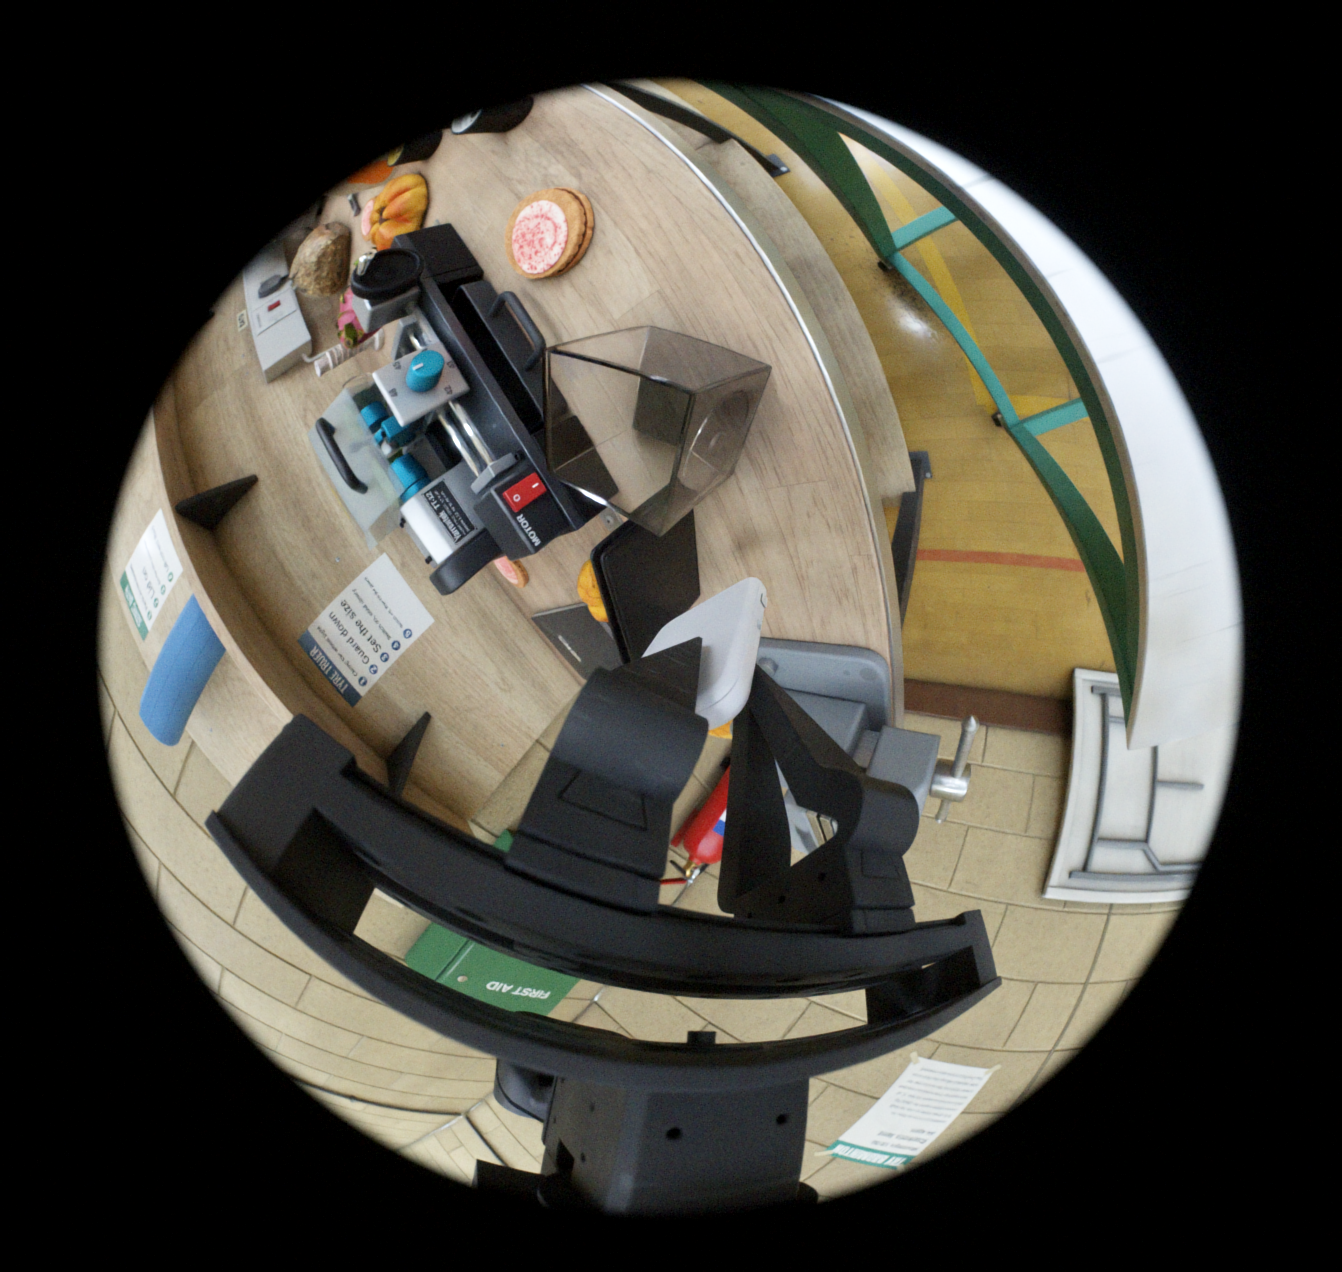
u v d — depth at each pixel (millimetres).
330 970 294
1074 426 327
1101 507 381
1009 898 529
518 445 209
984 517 696
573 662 620
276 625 320
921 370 542
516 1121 357
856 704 259
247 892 205
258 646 252
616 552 195
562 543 379
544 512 230
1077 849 430
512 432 202
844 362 497
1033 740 801
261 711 300
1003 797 761
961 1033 299
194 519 132
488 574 588
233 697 256
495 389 183
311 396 272
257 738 290
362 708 442
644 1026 727
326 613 387
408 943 466
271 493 273
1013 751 834
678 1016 732
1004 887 565
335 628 401
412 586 493
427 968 415
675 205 77
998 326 310
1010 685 948
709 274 110
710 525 247
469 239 113
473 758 592
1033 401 381
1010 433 394
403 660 493
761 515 216
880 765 215
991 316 303
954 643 1034
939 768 207
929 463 708
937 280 321
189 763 165
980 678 1036
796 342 122
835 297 394
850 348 466
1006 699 956
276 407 225
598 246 111
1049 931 352
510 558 258
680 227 89
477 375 172
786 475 185
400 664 490
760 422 168
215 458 156
